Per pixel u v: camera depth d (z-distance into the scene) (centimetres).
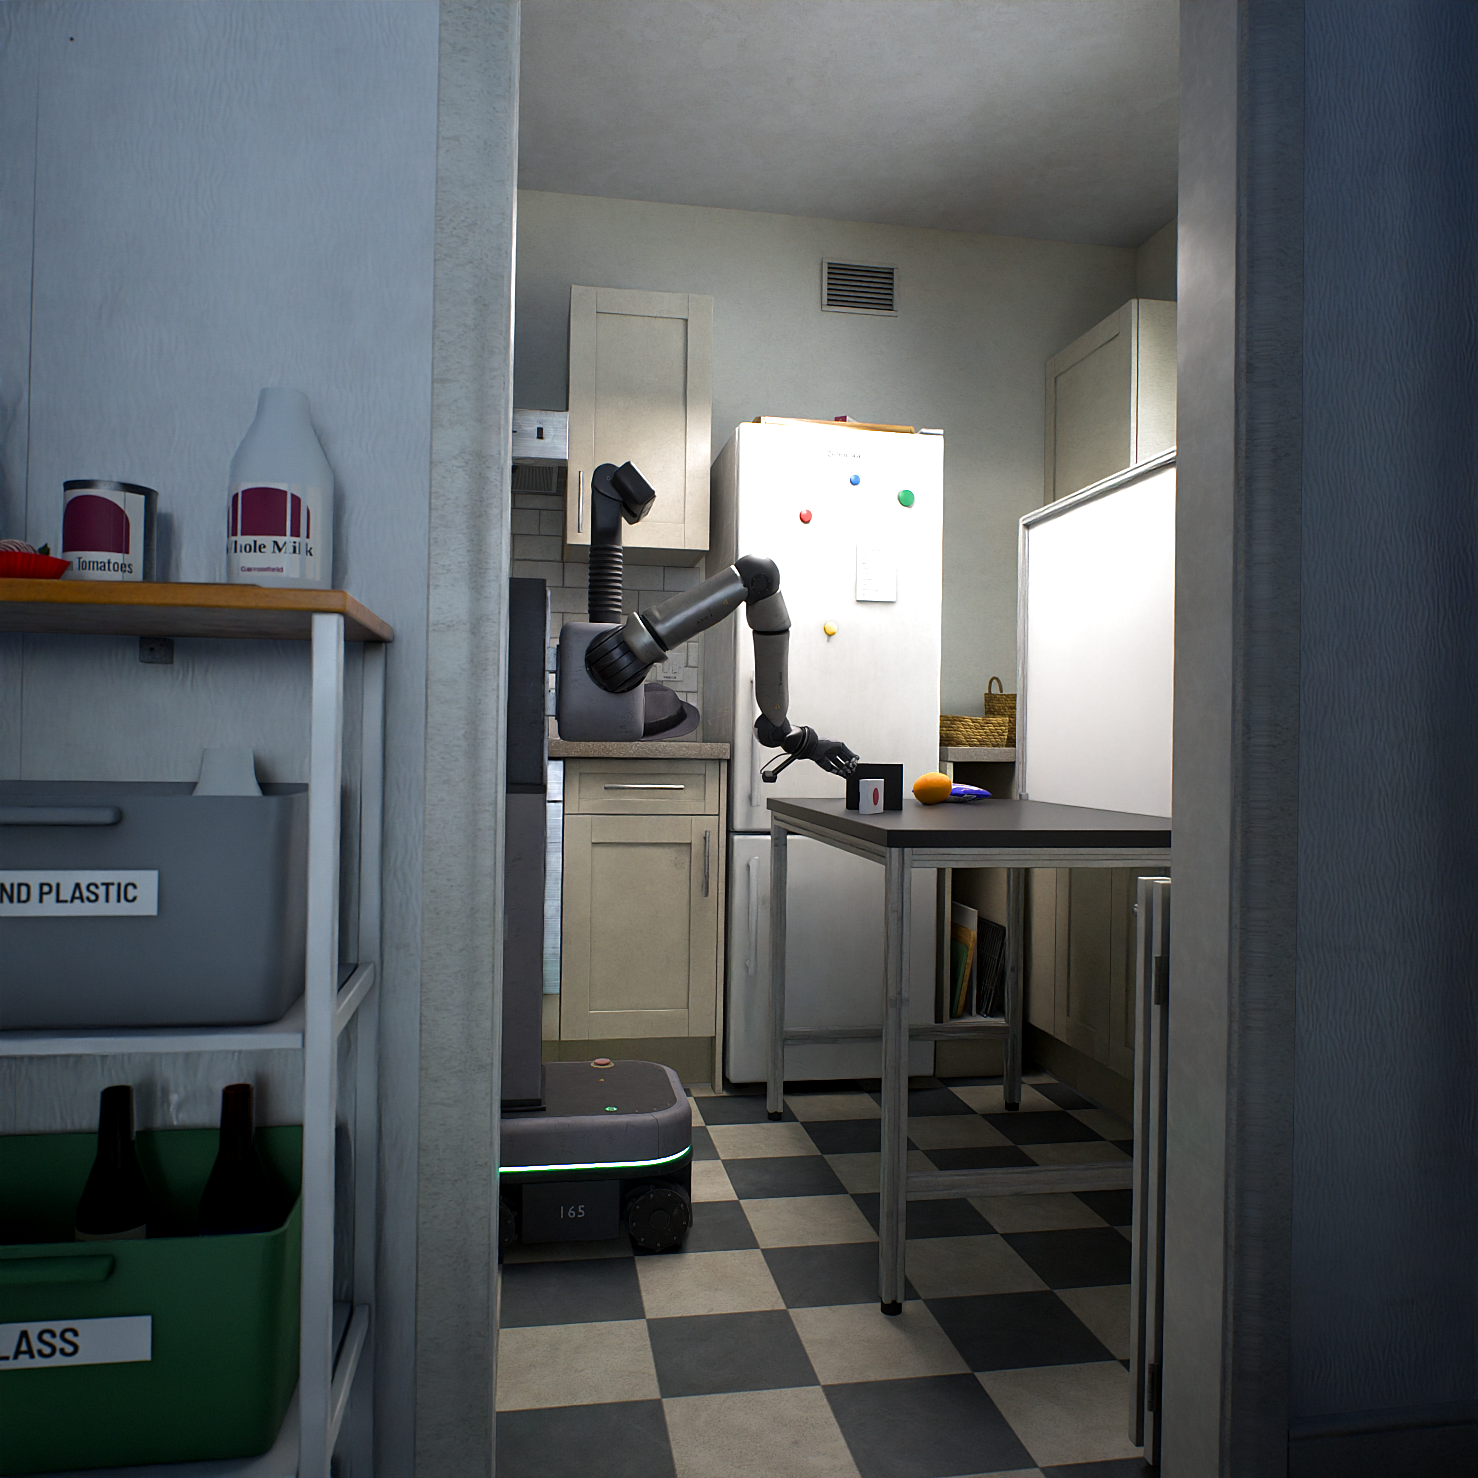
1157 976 143.5
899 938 188.2
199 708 111.0
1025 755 296.5
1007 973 295.1
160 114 110.6
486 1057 114.5
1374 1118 132.7
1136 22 266.0
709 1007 303.0
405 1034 114.2
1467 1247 134.8
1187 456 139.4
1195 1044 135.5
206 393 111.2
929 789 258.1
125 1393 83.9
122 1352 83.3
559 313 354.7
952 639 376.0
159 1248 83.9
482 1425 114.3
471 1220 114.1
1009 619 379.4
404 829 114.2
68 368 109.1
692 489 328.1
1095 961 287.7
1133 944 269.6
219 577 111.4
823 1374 169.1
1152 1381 143.1
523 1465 146.6
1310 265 131.8
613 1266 203.0
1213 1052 131.9
